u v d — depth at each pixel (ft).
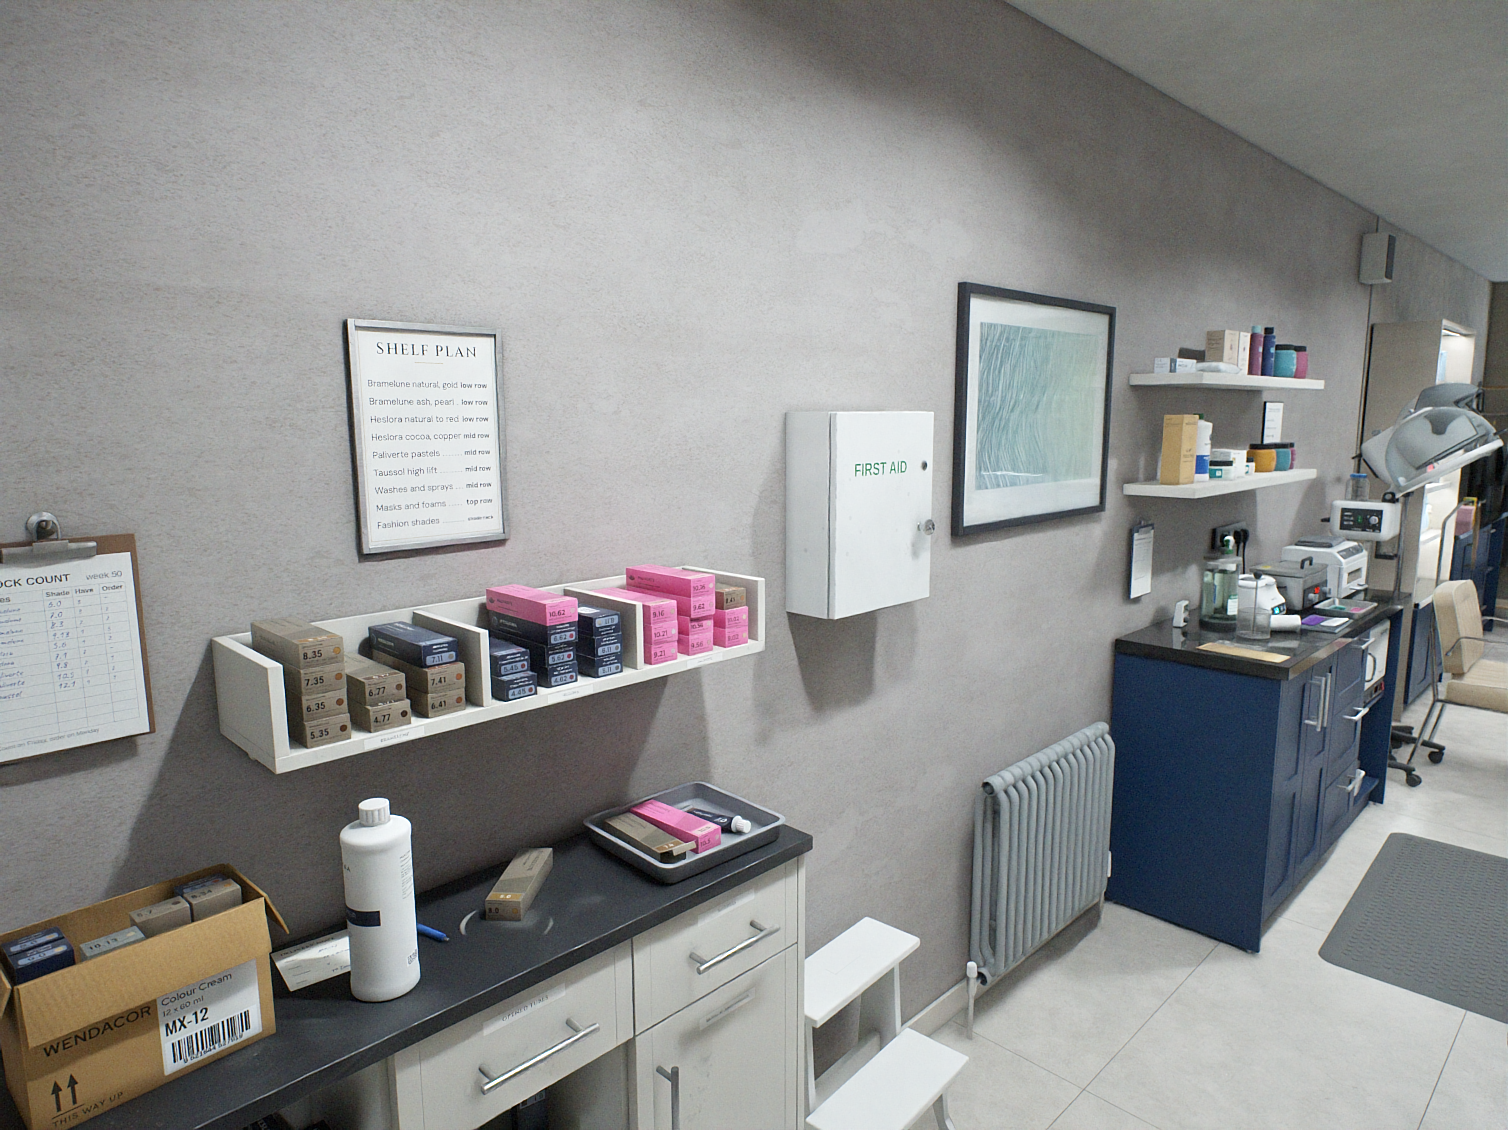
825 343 6.321
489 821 4.885
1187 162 10.079
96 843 3.658
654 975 4.520
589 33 4.806
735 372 5.770
